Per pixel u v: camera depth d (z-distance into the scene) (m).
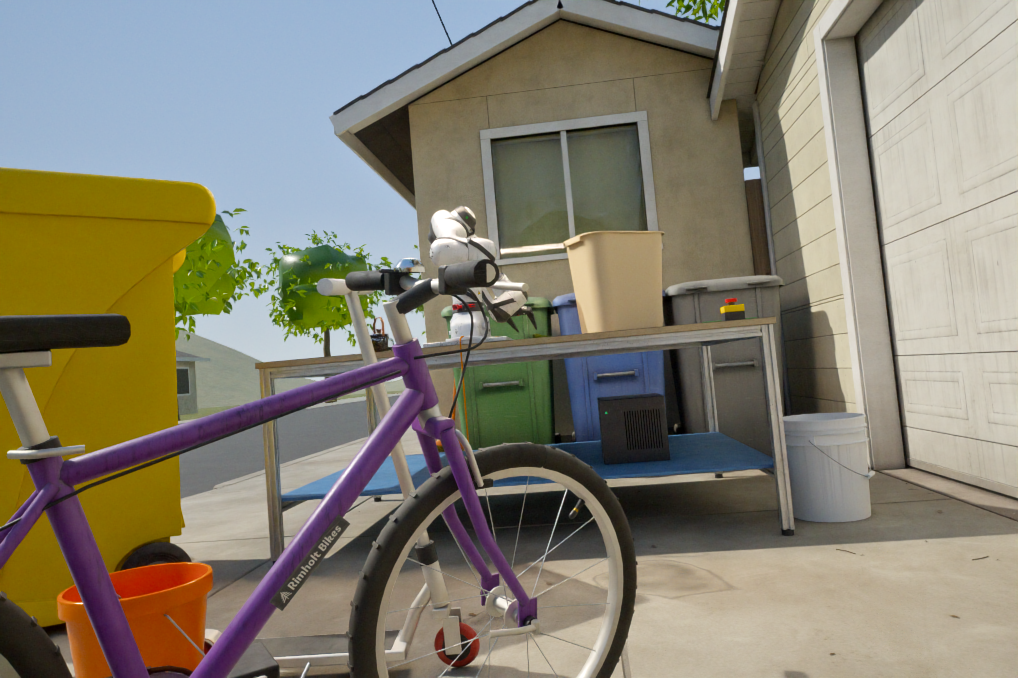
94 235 2.125
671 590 1.915
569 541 2.553
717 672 1.395
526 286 0.865
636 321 2.709
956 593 1.713
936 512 2.523
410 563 2.433
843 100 3.571
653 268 2.750
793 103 4.174
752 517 2.685
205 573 1.383
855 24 3.448
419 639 1.709
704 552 2.260
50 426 2.037
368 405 3.814
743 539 2.378
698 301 4.052
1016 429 2.548
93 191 2.121
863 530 2.363
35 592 1.982
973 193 2.683
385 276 1.082
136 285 2.185
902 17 3.102
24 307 2.019
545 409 4.143
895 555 2.058
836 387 3.889
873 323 3.497
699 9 7.900
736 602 1.779
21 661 0.739
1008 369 2.563
